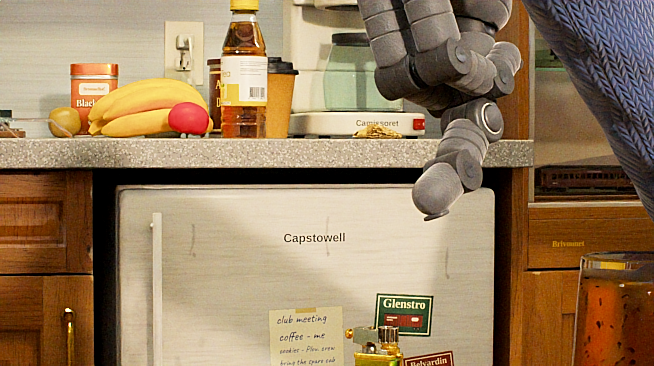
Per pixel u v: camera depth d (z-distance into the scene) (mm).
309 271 2021
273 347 2011
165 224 1970
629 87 1042
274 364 2012
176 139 1961
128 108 2111
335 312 2031
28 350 1964
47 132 2508
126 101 2114
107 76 2239
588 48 1011
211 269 1987
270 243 2006
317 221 2022
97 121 2181
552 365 2332
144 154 1950
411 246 2057
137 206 1960
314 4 2325
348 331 732
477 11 845
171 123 2042
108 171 2537
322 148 2011
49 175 1959
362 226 2038
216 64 2278
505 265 2149
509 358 2132
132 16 2540
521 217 2129
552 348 2331
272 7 2601
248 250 1999
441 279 2069
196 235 1981
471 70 807
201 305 1985
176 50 2555
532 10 1005
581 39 1003
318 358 2027
